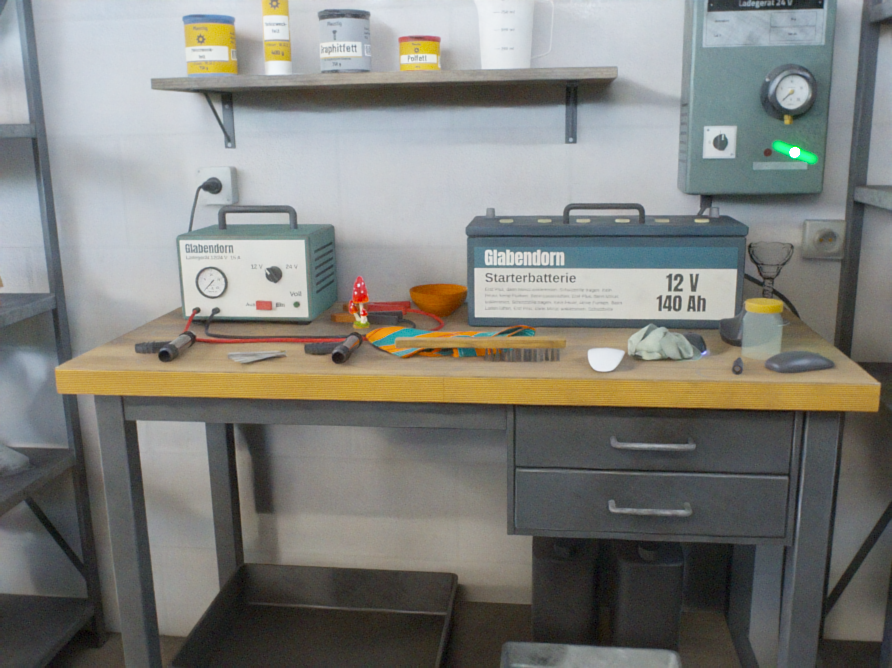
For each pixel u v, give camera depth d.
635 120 1.800
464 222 1.892
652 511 1.376
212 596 2.187
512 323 1.671
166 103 1.912
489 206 1.878
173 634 2.228
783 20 1.602
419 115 1.851
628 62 1.775
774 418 1.354
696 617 1.948
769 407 1.308
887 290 1.816
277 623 1.950
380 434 2.030
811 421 1.346
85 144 1.956
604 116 1.806
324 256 1.776
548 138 1.830
